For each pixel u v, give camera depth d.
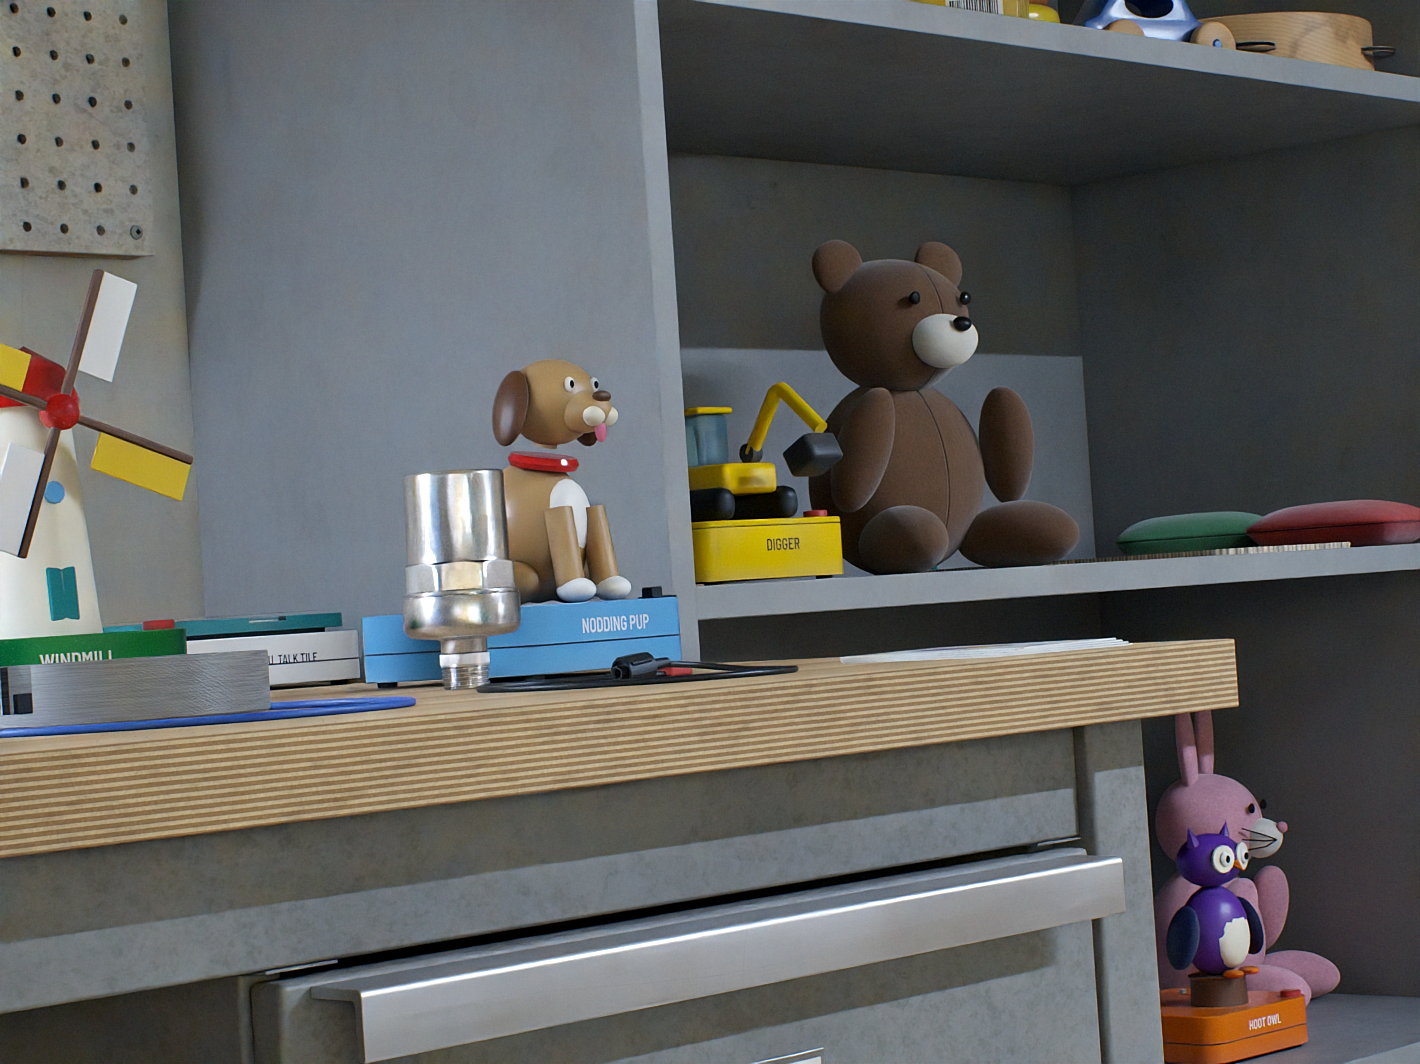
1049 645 1.315
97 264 1.830
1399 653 2.311
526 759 1.038
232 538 1.848
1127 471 2.480
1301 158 2.358
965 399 2.395
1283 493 2.378
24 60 1.773
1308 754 2.369
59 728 1.040
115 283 1.340
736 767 1.112
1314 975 2.316
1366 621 2.330
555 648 1.417
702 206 2.194
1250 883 2.254
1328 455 2.349
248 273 1.830
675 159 2.177
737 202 2.221
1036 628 2.442
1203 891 2.095
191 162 1.865
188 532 1.865
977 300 2.414
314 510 1.794
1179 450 2.444
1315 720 2.364
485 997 1.026
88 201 1.799
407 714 1.017
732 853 1.161
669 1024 1.124
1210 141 2.304
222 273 1.847
